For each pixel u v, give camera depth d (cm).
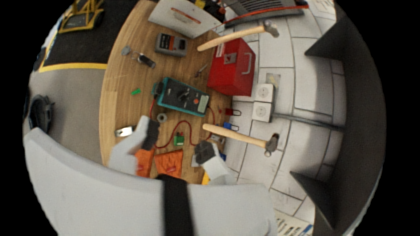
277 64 43.5
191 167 53.8
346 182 10.0
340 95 21.1
